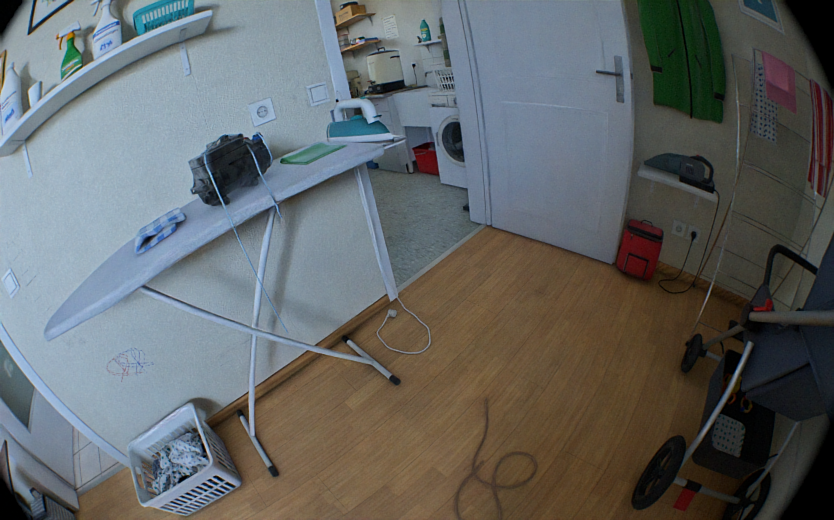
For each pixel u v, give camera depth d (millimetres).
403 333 1392
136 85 524
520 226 1831
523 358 1147
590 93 1090
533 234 1788
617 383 916
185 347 896
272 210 823
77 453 674
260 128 882
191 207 708
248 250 996
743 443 326
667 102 840
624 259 1334
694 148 885
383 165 3391
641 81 940
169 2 393
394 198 2673
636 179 1237
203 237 524
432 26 2428
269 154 702
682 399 725
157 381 822
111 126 514
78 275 540
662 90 826
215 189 573
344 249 1293
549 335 1209
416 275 1727
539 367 1091
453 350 1260
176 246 493
